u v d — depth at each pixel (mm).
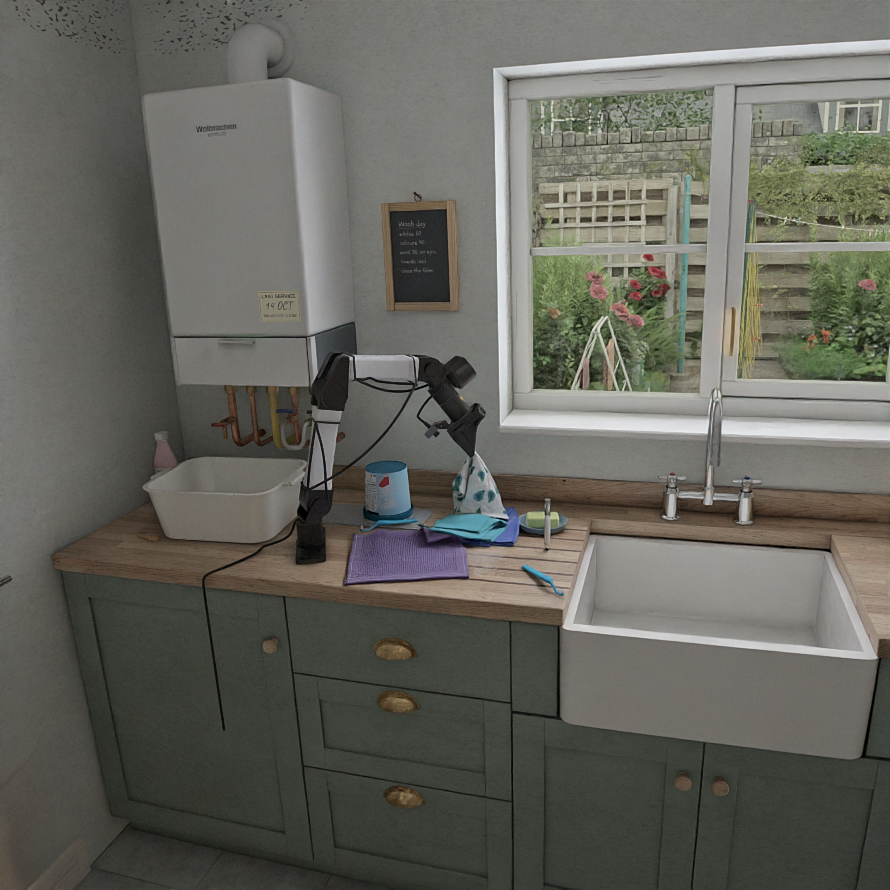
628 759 1631
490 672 1656
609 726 1587
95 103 1990
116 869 2079
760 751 1533
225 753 1952
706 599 1946
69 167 1918
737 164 1961
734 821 1602
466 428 1958
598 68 1919
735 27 1713
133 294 2180
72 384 1970
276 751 1890
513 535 1882
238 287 1903
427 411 2180
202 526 1927
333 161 1964
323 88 2010
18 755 1840
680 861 1657
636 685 1543
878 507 1894
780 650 1441
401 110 1970
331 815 1905
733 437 1937
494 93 1902
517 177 2101
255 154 1796
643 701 1549
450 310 2081
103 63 2008
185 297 1952
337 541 1920
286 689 1826
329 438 1821
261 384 1961
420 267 2045
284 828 1968
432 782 1783
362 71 1970
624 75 1957
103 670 1988
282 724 1860
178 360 2010
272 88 1741
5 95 1715
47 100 1834
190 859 2111
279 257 1850
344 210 2044
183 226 1898
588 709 1589
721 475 2001
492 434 2145
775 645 1459
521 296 2188
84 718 2058
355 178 2053
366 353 2183
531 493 2140
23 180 1781
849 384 2034
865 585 1587
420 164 1995
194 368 2003
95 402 2054
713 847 1624
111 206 2073
